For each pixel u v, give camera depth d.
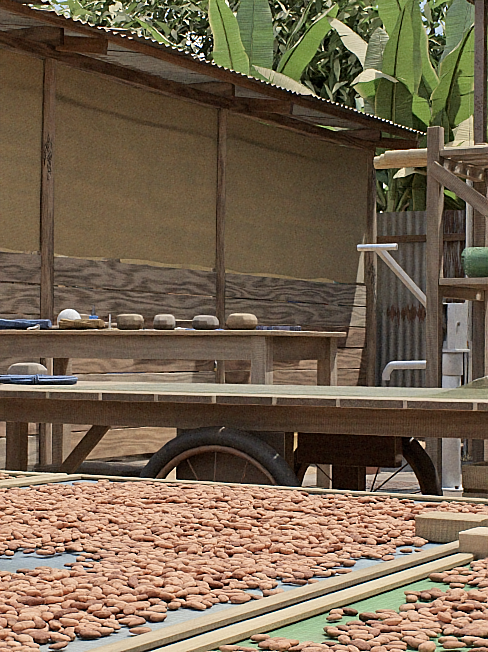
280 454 3.675
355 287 12.292
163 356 5.499
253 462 3.631
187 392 3.807
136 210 9.461
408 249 12.721
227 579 1.838
